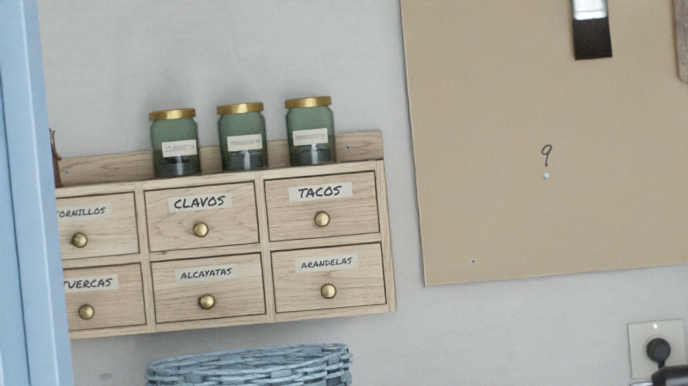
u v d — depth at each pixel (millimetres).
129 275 2774
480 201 2903
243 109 2844
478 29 2894
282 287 2770
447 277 2908
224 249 2774
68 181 2926
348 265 2767
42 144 688
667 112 2893
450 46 2896
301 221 2766
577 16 2853
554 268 2905
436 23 2895
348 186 2762
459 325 2941
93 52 2937
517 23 2892
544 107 2896
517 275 2906
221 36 2932
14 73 676
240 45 2932
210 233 2769
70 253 2775
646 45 2890
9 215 673
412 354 2944
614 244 2901
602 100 2894
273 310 2776
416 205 2935
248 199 2767
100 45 2937
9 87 676
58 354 683
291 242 2772
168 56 2935
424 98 2899
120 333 2782
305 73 2932
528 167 2900
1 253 654
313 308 2770
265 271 2774
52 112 2942
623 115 2894
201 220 2769
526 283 2936
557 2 2890
